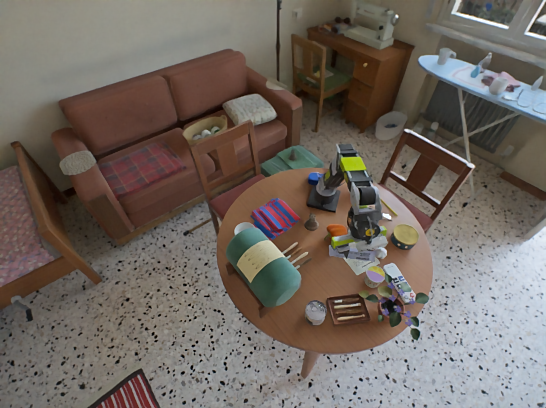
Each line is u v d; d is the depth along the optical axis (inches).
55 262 66.20
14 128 77.62
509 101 72.29
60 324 71.15
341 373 63.97
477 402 60.40
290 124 95.71
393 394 61.40
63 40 72.93
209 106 97.12
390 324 37.98
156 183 77.32
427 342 67.96
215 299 74.96
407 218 54.34
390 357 65.96
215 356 66.33
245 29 101.24
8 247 62.93
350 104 116.08
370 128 122.29
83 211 94.17
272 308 43.12
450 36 92.72
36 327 70.73
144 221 83.09
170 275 79.39
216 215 73.89
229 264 44.70
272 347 67.48
